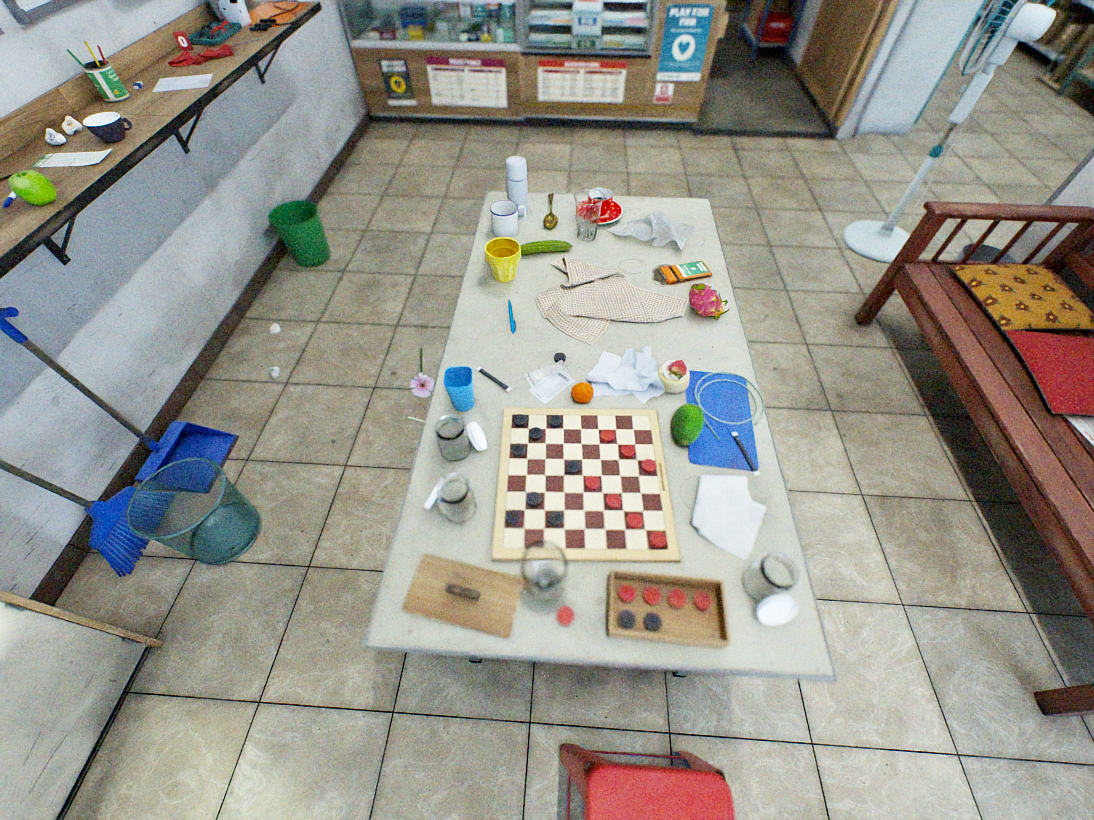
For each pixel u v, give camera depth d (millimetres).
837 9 3532
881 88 3392
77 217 1577
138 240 1802
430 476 1010
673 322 1298
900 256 2074
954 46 3176
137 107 1563
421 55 3338
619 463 1019
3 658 1056
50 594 1543
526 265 1448
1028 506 1462
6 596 1056
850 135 3576
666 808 870
